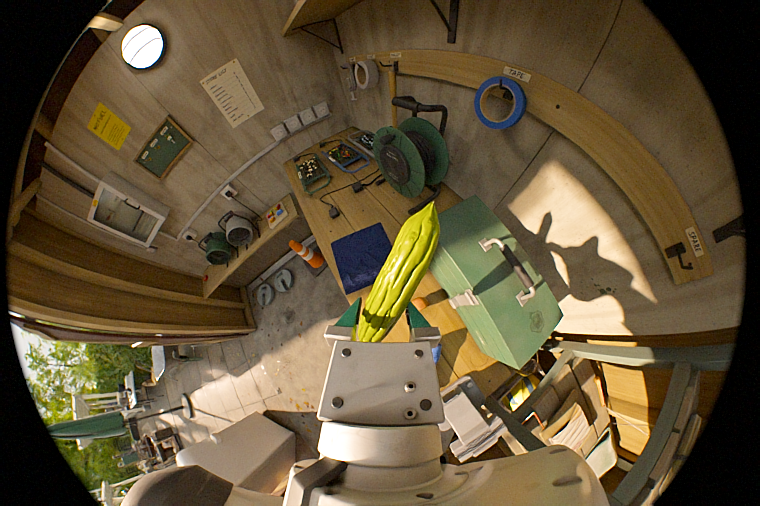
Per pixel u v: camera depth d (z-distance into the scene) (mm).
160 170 313
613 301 130
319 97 604
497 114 221
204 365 1228
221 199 714
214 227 804
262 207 989
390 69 318
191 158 418
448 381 334
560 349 306
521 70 103
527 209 308
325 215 592
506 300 245
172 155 324
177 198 481
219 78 246
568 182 171
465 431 203
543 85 94
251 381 1130
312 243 1597
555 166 180
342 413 54
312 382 1096
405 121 376
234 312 1223
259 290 1435
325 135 841
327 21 226
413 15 127
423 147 358
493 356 279
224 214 734
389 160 420
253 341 1299
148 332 349
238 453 413
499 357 254
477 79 181
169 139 260
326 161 738
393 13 140
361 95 563
